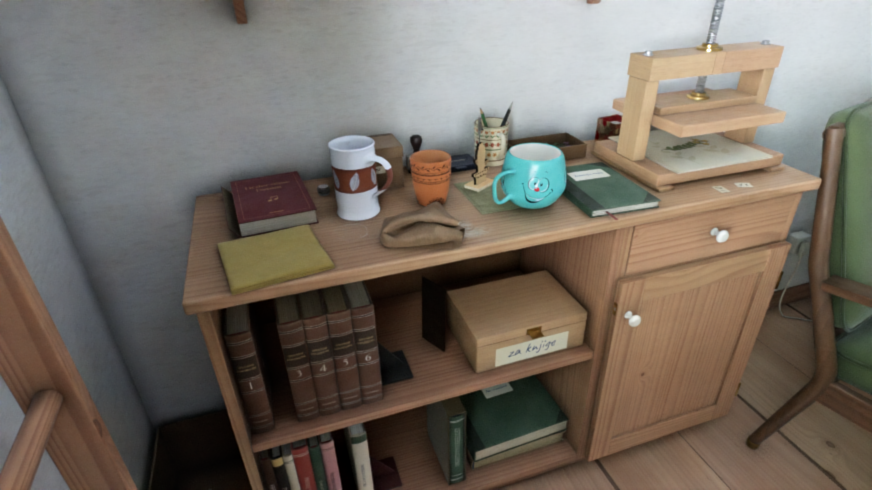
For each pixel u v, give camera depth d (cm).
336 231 95.1
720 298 122.9
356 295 98.4
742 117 107.0
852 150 111.7
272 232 93.2
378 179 109.4
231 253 86.5
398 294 139.3
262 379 95.2
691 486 138.3
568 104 130.9
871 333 126.6
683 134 103.6
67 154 99.3
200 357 130.2
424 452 137.9
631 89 109.6
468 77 118.8
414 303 136.1
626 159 115.3
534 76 124.1
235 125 106.9
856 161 112.2
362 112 114.4
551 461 135.0
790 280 192.9
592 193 103.9
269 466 103.6
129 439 117.2
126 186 105.5
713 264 114.8
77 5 89.2
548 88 126.9
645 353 123.3
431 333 120.9
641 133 110.7
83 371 100.3
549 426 135.5
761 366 176.5
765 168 116.9
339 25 104.5
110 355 115.5
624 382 126.1
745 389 167.6
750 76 117.1
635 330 117.8
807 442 149.8
